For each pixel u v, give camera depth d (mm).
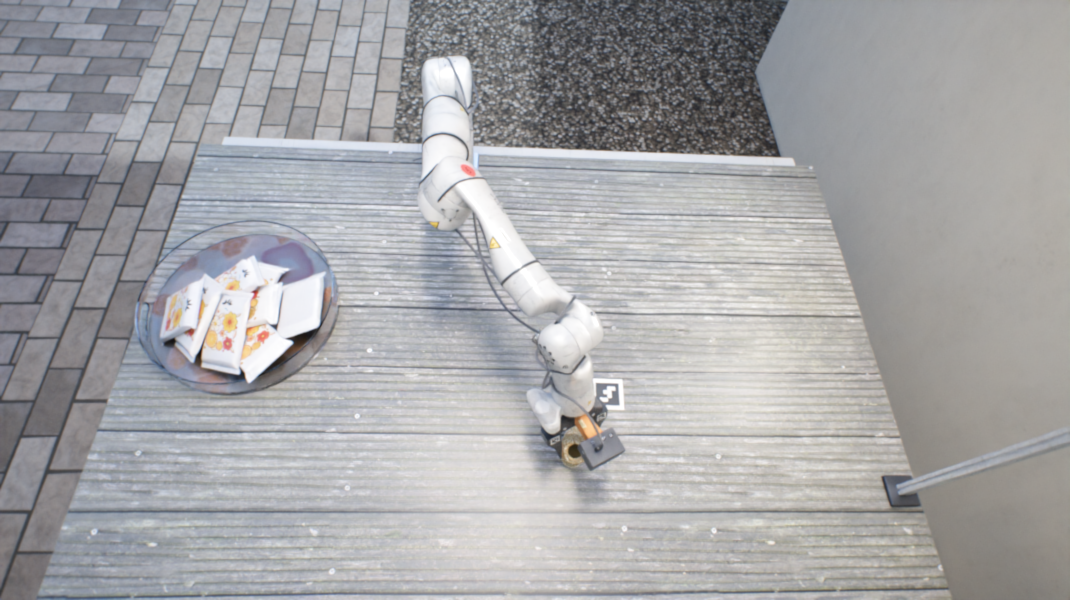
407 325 1307
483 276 1382
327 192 1474
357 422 1193
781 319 1376
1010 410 1508
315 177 1495
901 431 1910
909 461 1872
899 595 1098
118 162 2469
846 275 1451
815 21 2442
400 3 3104
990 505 1566
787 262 1459
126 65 2751
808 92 2493
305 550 1071
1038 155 1436
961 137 1673
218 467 1132
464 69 1228
